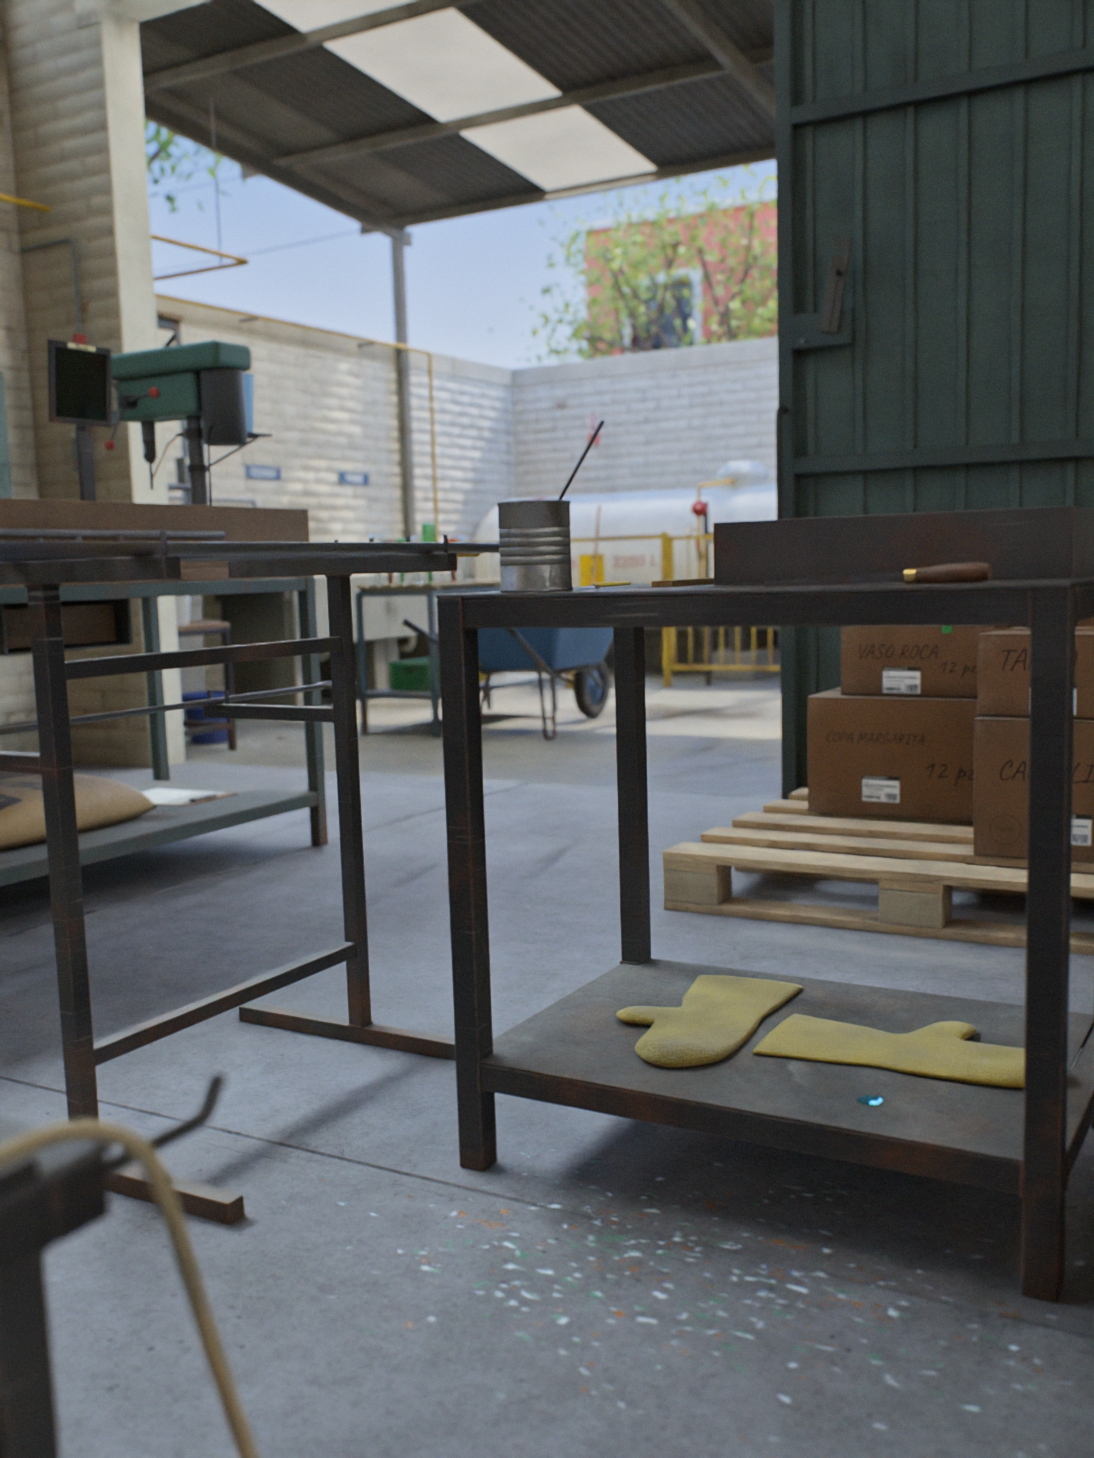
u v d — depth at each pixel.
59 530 3.271
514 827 4.407
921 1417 1.323
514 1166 1.906
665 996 2.129
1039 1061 1.491
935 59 3.958
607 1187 1.833
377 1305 1.555
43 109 5.882
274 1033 2.491
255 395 8.707
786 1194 1.797
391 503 10.000
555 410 11.244
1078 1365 1.400
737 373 10.426
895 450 4.153
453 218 9.646
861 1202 1.769
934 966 2.777
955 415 4.053
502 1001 2.636
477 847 1.847
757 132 8.250
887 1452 1.273
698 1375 1.402
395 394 9.993
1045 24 3.804
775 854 3.210
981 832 3.123
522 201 9.343
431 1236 1.713
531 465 11.418
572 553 10.060
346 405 9.500
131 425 5.871
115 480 5.949
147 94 7.887
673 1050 1.837
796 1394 1.366
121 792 3.723
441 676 1.821
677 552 9.641
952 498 4.086
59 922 1.847
